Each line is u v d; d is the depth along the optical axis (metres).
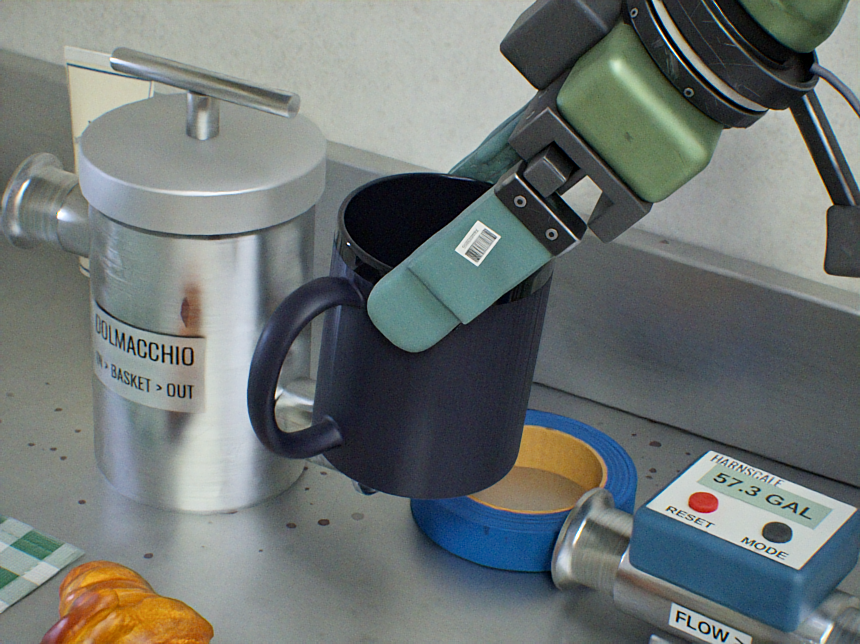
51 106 1.211
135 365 0.951
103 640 0.823
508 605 0.937
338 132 1.141
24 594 0.919
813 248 1.021
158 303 0.931
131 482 0.987
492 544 0.956
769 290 1.018
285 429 0.970
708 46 0.642
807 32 0.646
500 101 1.079
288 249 0.939
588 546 0.913
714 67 0.645
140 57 0.942
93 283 0.960
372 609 0.929
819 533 0.856
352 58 1.115
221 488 0.980
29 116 1.224
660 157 0.651
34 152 1.234
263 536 0.974
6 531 0.961
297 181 0.920
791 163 1.008
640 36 0.657
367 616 0.924
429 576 0.954
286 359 0.968
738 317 1.034
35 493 0.994
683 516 0.862
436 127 1.106
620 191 0.662
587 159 0.659
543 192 0.660
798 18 0.641
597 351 1.086
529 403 1.097
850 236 0.670
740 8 0.646
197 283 0.924
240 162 0.919
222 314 0.934
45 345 1.121
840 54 0.971
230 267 0.923
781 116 1.000
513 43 0.681
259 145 0.937
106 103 1.110
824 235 1.015
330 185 1.130
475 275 0.684
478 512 0.961
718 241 1.047
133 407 0.964
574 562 0.918
